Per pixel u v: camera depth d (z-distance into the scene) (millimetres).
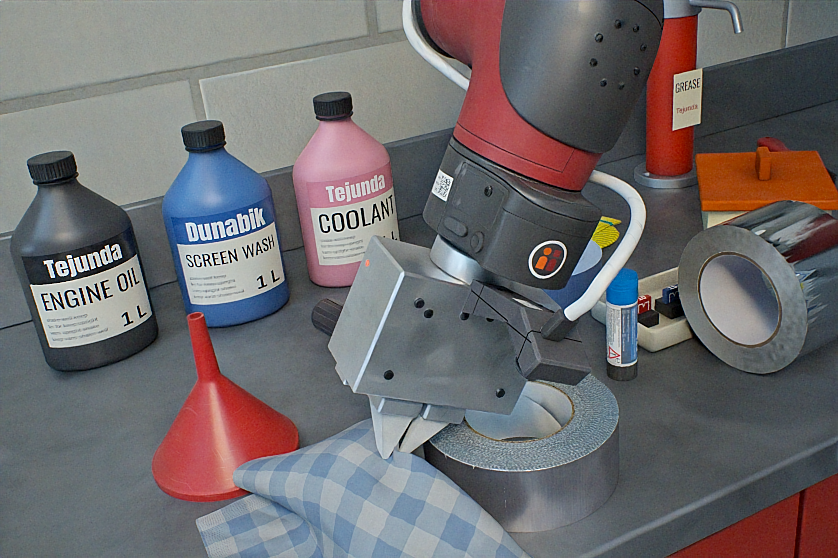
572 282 852
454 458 587
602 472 594
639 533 580
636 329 728
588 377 660
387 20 1057
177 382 815
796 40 1370
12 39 886
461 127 502
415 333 515
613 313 719
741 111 1341
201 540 614
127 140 969
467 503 549
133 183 988
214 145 857
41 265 801
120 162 974
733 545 659
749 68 1318
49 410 793
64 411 789
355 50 1054
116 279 835
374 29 1056
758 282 784
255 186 873
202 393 664
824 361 740
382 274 514
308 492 575
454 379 542
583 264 869
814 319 672
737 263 767
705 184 969
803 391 704
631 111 493
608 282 428
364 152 923
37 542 630
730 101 1324
